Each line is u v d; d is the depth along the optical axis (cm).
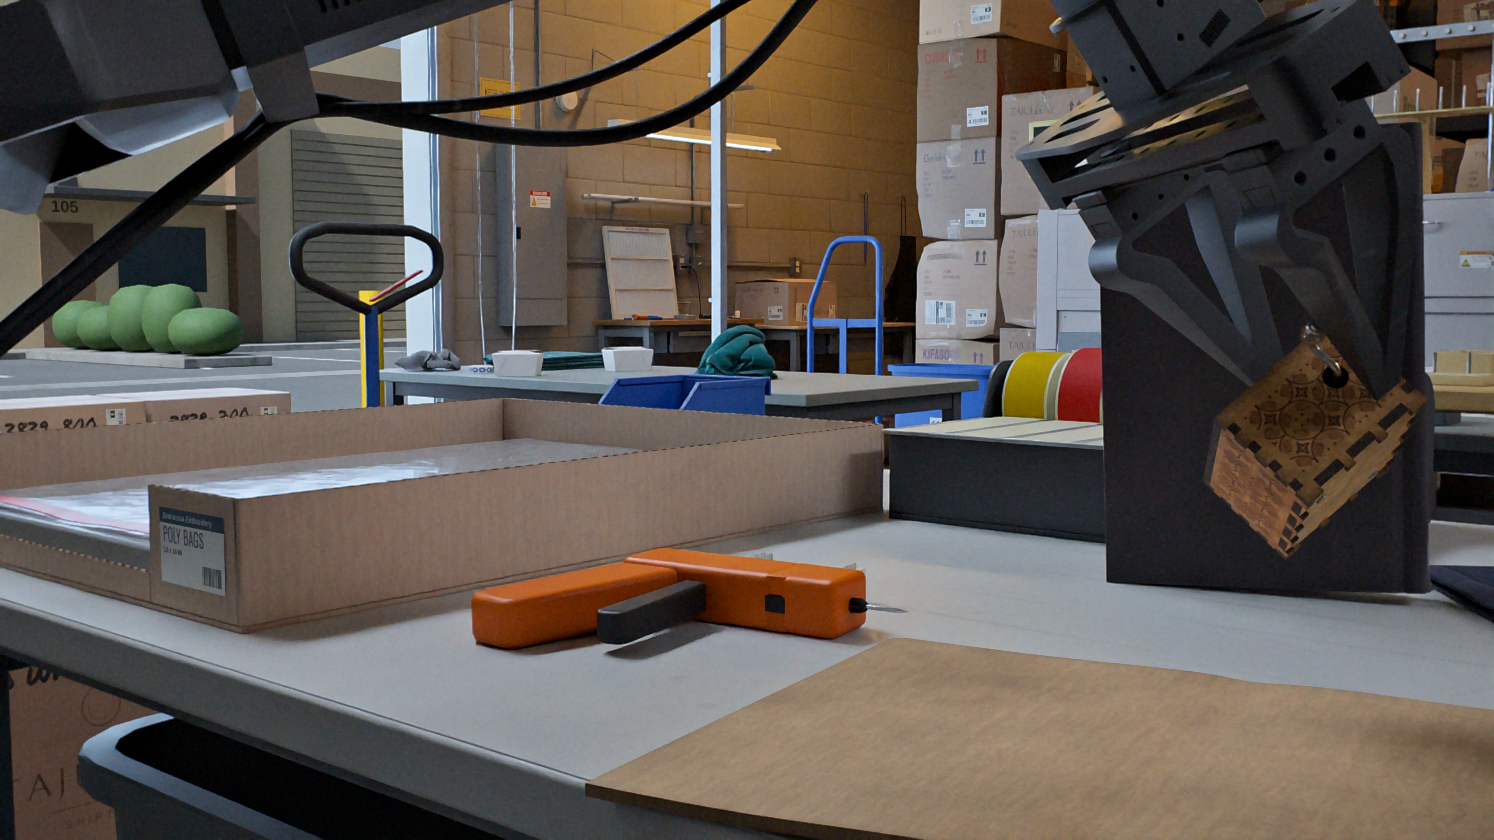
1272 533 49.6
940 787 41.8
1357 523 70.0
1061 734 47.1
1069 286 507.4
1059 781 42.3
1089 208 49.8
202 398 432.8
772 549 85.2
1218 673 57.2
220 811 76.1
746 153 851.0
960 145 615.1
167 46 34.9
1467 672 57.4
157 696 61.8
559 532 77.9
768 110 863.7
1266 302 49.9
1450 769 43.6
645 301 782.3
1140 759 44.9
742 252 852.7
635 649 61.2
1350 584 70.4
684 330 758.9
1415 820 39.4
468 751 48.4
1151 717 49.2
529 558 76.4
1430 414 93.5
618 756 47.0
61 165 41.7
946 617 67.2
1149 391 73.7
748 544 87.0
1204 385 72.5
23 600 71.2
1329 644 62.0
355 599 68.3
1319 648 61.3
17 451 95.0
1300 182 40.9
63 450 97.2
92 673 65.6
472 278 702.4
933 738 47.0
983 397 532.8
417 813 104.9
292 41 36.3
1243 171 41.5
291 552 65.6
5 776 90.4
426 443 119.9
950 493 93.9
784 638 63.1
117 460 100.1
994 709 50.4
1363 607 69.3
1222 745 46.2
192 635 63.8
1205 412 72.6
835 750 46.0
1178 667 58.2
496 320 715.0
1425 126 459.4
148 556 71.0
